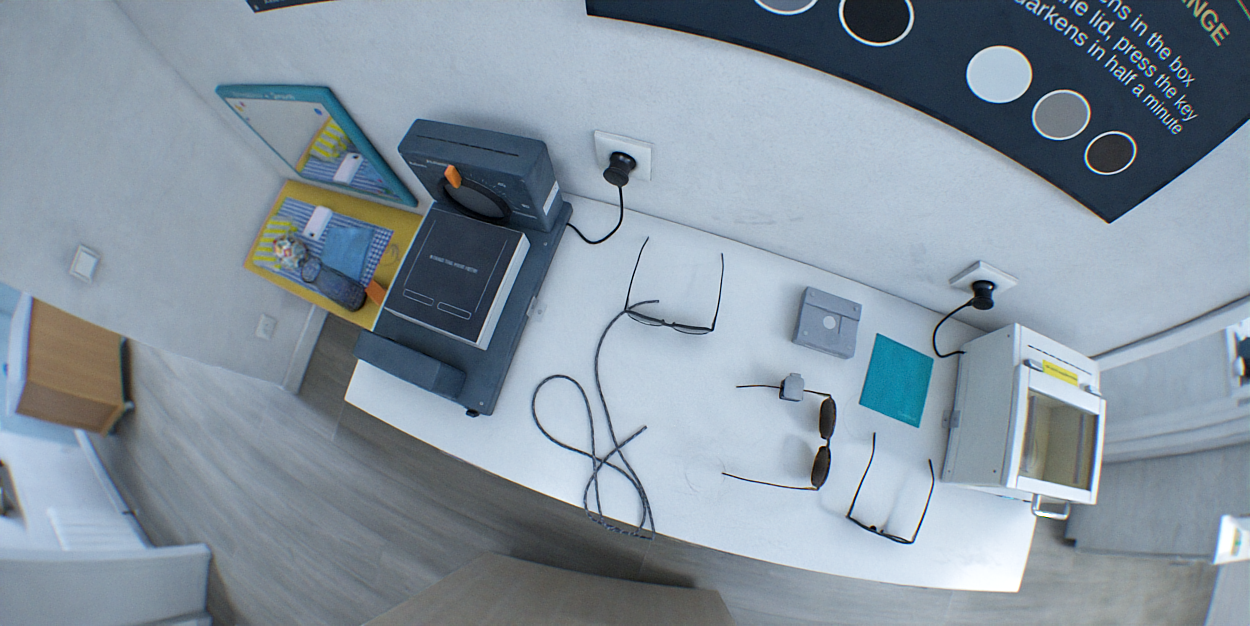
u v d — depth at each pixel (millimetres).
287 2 400
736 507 604
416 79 548
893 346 673
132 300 668
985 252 495
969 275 541
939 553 566
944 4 232
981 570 549
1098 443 445
